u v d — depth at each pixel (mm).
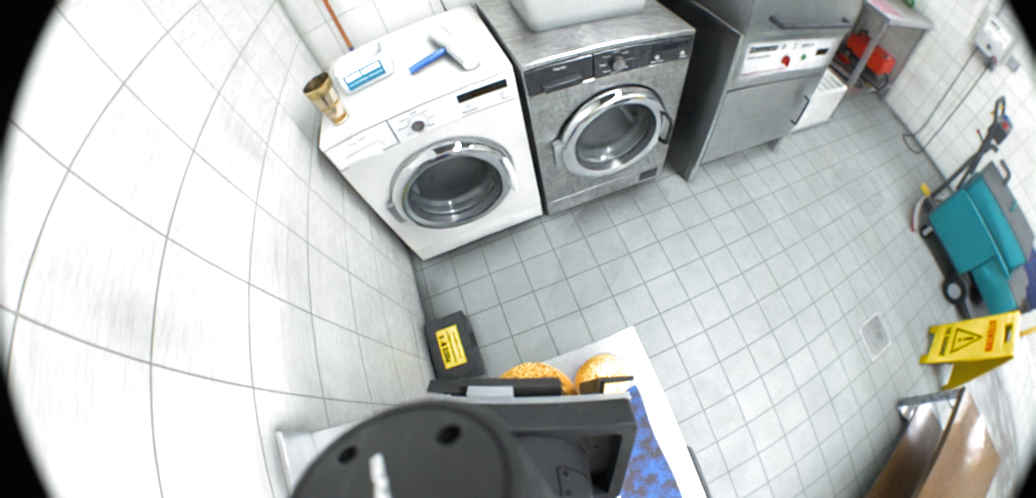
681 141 1498
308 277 732
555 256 1552
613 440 167
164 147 338
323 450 70
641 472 413
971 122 968
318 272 786
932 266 1189
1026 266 626
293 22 908
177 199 364
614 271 1488
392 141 951
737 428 1139
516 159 1235
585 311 1434
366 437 73
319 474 62
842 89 1413
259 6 675
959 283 965
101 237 204
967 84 879
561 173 1367
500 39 967
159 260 307
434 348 1347
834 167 1555
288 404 496
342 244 977
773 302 1323
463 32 995
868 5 977
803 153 1619
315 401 578
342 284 894
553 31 929
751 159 1639
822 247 1381
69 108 136
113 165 229
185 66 384
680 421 1195
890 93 1644
